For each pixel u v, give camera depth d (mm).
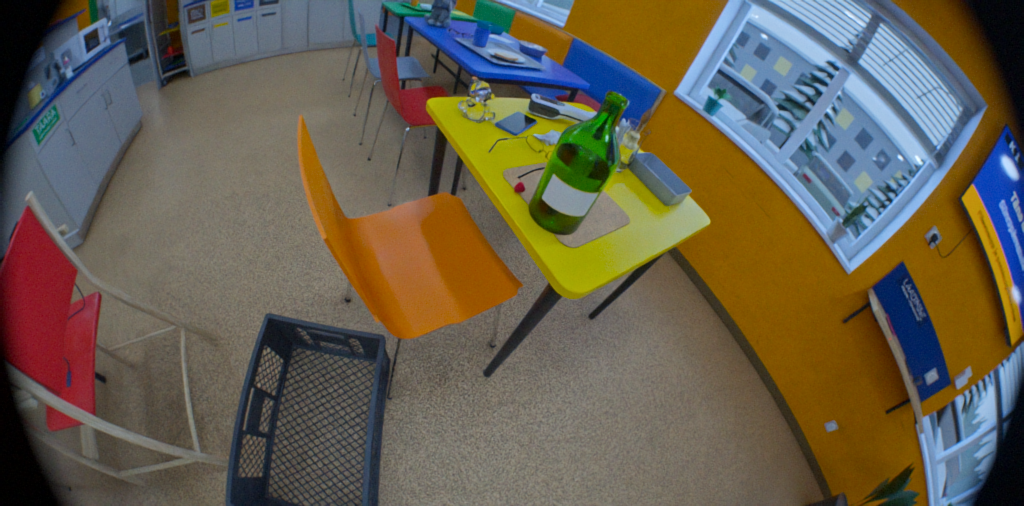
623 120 808
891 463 504
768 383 1406
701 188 1597
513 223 546
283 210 1200
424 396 945
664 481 938
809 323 1153
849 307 929
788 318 1269
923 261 511
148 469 252
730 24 1170
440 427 894
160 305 677
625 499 865
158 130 1142
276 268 1023
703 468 1003
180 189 1006
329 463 686
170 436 446
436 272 769
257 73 1956
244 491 425
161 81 1402
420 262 775
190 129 1273
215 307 812
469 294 750
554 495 834
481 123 739
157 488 289
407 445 820
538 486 845
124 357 462
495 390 1037
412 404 913
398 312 658
